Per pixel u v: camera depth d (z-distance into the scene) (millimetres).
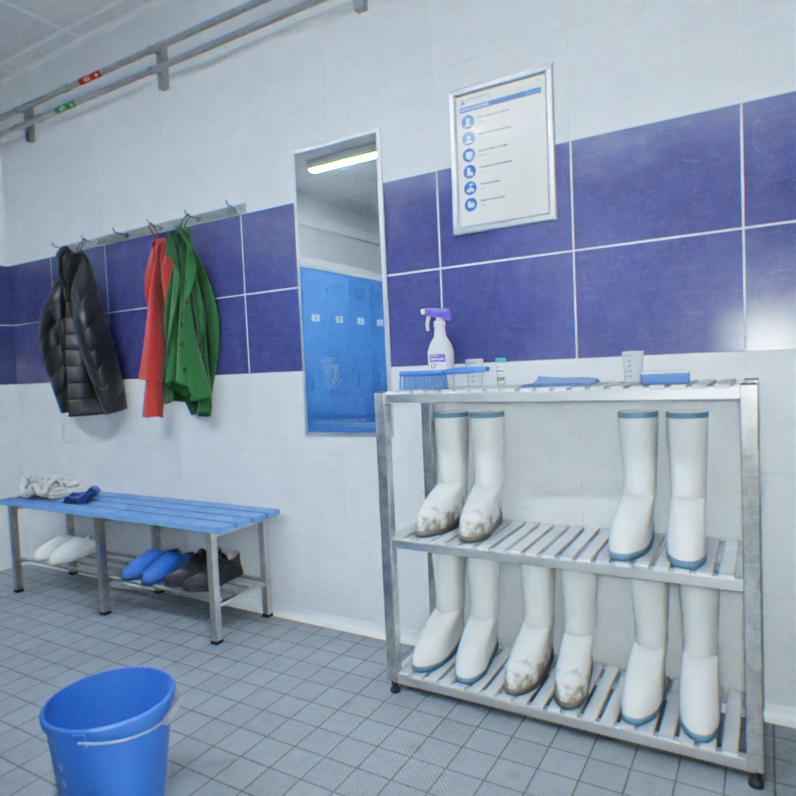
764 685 1724
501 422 1942
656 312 1804
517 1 1952
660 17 1751
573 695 1674
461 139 2071
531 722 1745
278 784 1531
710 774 1496
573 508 1963
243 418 2656
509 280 2022
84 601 2867
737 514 1731
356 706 1869
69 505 2815
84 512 2687
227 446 2715
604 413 1896
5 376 3469
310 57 2364
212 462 2768
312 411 2448
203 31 2634
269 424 2584
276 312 2527
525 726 1728
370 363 2297
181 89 2721
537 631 1870
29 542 3562
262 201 2528
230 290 2648
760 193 1656
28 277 3401
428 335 2184
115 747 1345
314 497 2487
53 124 3202
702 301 1742
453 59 2072
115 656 2281
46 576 3263
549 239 1948
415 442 2237
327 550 2471
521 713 1726
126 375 3032
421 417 2156
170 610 2708
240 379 2651
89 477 3235
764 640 1717
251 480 2655
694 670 1620
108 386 2883
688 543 1509
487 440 1920
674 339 1785
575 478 1954
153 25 2784
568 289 1928
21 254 3421
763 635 1717
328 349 2390
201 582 2428
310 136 2387
